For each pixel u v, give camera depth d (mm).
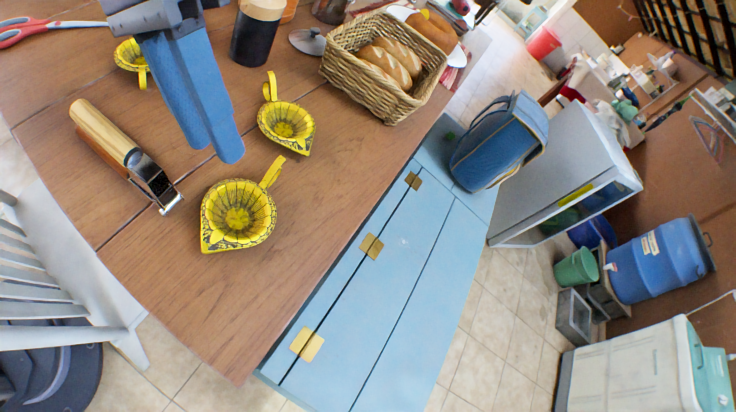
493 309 1505
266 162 389
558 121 1375
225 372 249
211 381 790
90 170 264
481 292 1526
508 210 1618
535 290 1759
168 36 162
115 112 308
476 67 3153
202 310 268
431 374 676
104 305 444
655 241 1516
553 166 1389
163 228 284
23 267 615
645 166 2545
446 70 799
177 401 708
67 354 555
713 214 1511
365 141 499
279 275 326
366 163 475
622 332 1733
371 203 441
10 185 673
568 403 1271
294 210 375
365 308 688
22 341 181
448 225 959
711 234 1468
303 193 394
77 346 595
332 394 553
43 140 242
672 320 1048
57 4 315
